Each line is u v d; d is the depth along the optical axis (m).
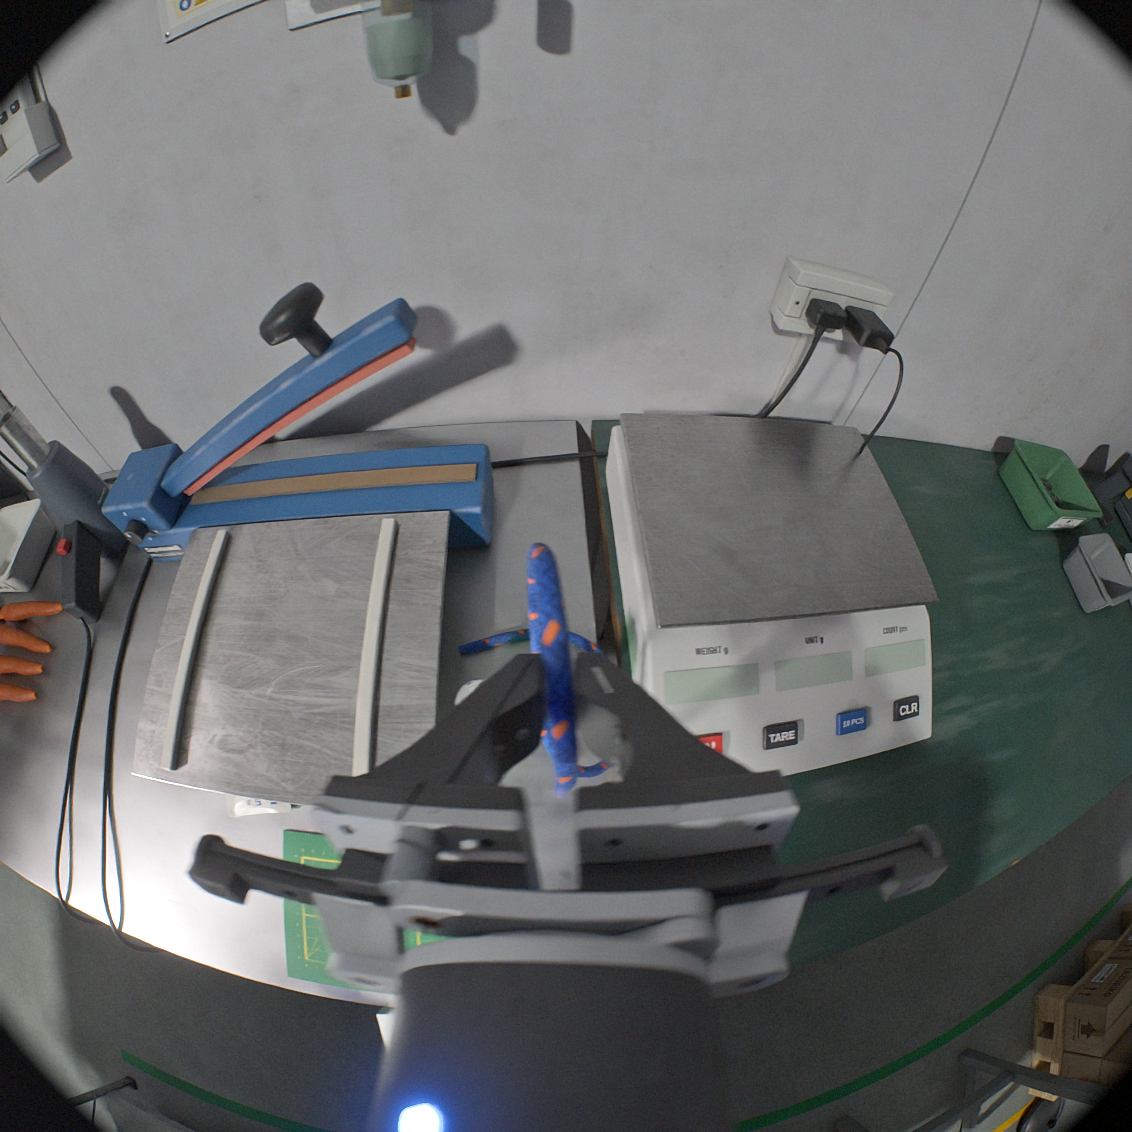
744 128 0.265
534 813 0.332
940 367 0.485
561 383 0.512
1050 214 0.257
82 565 0.346
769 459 0.402
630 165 0.300
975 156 0.235
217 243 0.287
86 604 0.346
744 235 0.358
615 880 0.076
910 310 0.414
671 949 0.054
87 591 0.351
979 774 0.348
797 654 0.337
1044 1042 0.472
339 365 0.276
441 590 0.348
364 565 0.354
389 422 0.533
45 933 0.510
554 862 0.313
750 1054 0.692
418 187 0.298
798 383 0.524
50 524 0.403
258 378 0.437
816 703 0.333
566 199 0.326
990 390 0.511
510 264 0.378
